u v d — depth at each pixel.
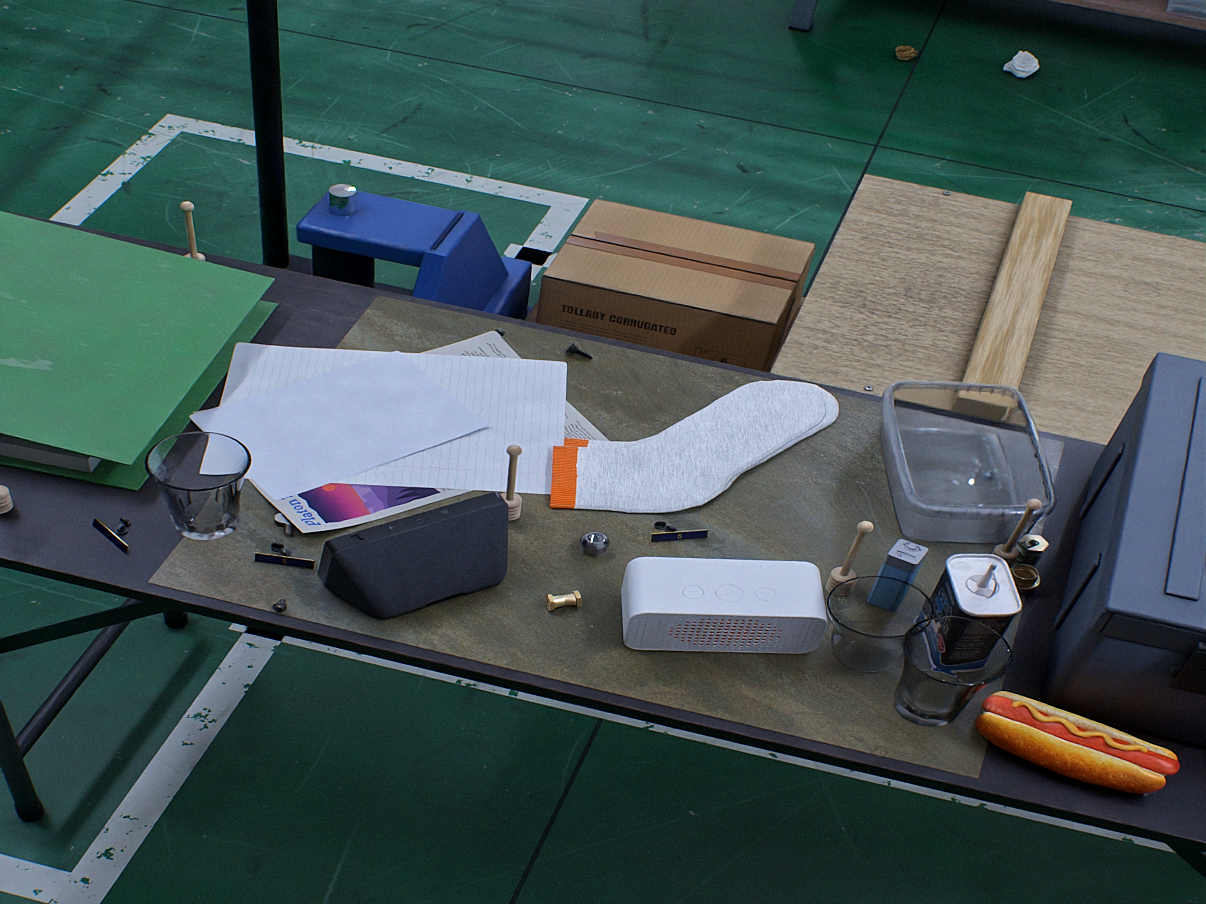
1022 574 1.520
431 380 1.650
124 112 3.213
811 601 1.396
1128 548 1.323
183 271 1.671
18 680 2.206
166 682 2.225
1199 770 1.379
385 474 1.549
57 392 1.523
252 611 1.417
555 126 3.304
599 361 1.696
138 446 1.494
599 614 1.448
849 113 3.437
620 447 1.598
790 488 1.584
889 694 1.410
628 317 2.529
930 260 2.241
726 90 3.462
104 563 1.442
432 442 1.584
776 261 2.578
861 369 2.060
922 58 3.634
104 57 3.353
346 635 1.407
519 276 2.637
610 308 2.523
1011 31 3.762
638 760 2.199
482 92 3.374
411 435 1.590
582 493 1.543
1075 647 1.344
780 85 3.496
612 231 2.597
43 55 3.340
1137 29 3.824
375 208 2.328
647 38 3.593
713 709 1.382
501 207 3.087
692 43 3.594
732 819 2.143
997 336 2.087
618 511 1.542
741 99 3.441
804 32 3.673
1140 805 1.347
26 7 3.473
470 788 2.143
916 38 3.698
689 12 3.694
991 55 3.671
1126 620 1.280
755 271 2.552
